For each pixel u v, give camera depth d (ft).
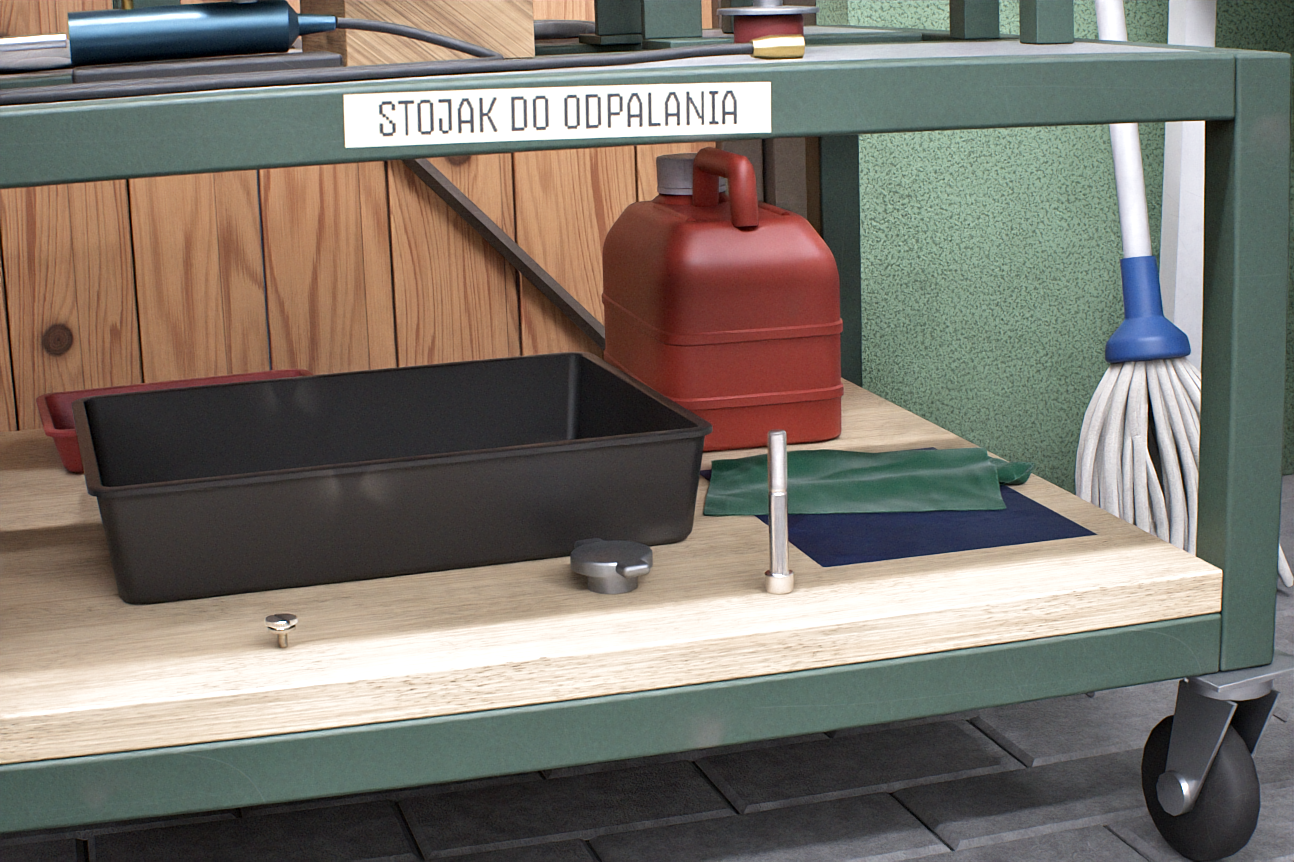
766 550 3.779
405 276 6.096
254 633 3.384
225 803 3.134
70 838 4.064
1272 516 3.550
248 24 3.294
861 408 4.953
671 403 3.985
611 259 4.932
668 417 3.963
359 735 3.171
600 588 3.546
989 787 4.203
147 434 4.278
